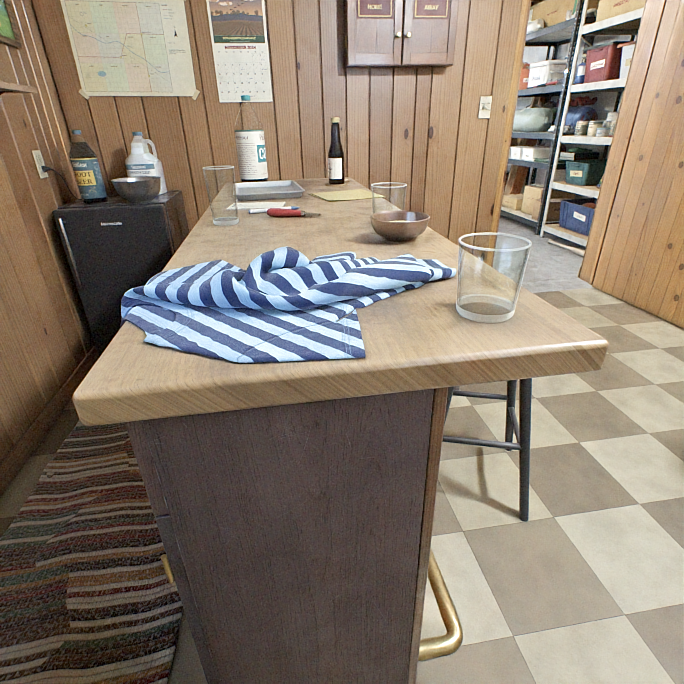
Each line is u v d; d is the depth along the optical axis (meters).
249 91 2.261
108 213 1.931
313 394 0.426
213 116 2.291
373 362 0.427
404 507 0.552
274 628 0.625
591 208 3.871
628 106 2.747
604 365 2.165
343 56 2.260
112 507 1.416
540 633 1.045
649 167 2.596
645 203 2.650
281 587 0.586
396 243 0.841
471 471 1.532
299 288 0.566
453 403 1.903
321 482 0.509
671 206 2.488
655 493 1.425
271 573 0.569
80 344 2.153
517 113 4.878
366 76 2.318
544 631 1.049
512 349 0.445
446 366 0.436
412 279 0.589
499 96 2.467
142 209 1.945
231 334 0.479
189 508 0.495
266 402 0.421
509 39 2.344
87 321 2.250
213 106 2.271
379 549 0.582
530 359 0.448
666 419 1.770
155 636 1.050
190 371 0.418
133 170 2.133
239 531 0.525
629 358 2.222
